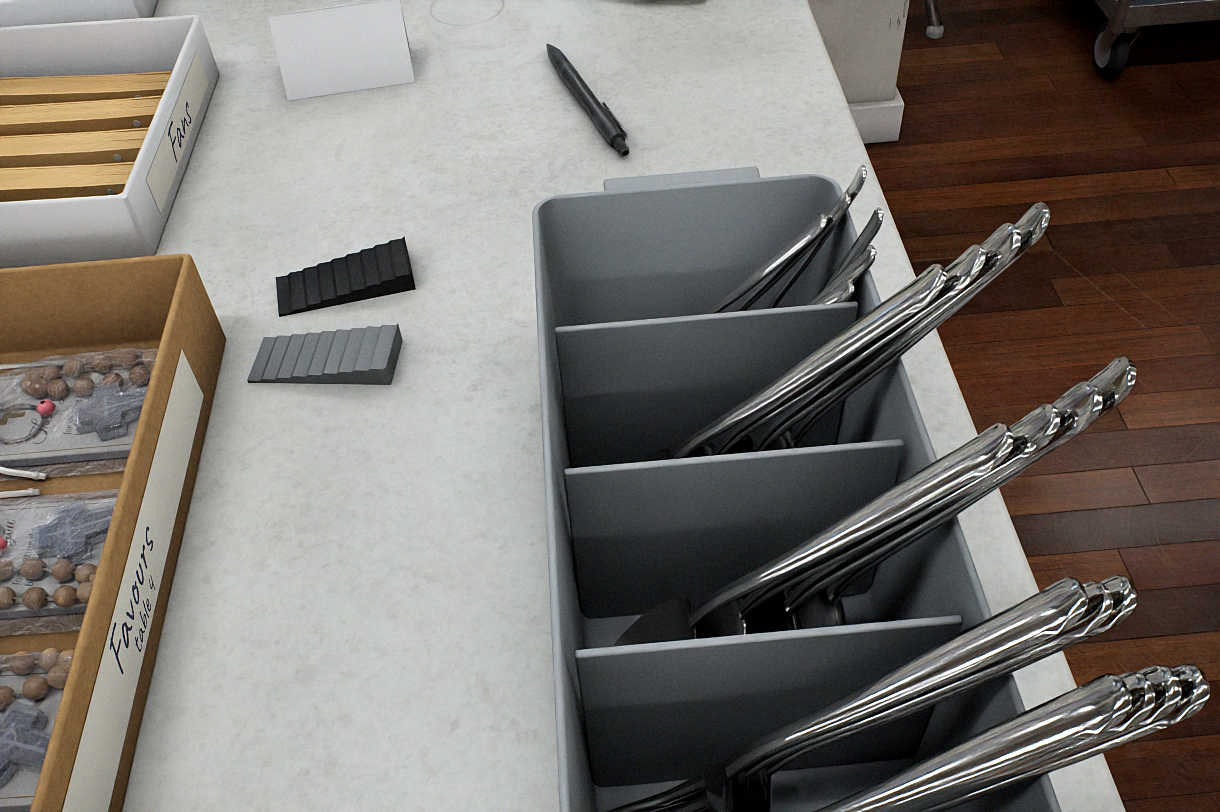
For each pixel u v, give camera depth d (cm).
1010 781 31.1
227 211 67.6
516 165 69.4
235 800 42.8
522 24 80.9
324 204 67.6
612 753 39.9
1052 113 197.2
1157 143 190.0
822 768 42.2
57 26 74.8
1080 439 147.5
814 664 36.3
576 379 46.7
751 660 35.8
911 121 197.5
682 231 50.9
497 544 50.2
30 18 80.5
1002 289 167.5
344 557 50.1
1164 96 199.1
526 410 55.6
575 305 53.6
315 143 72.0
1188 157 187.0
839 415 49.7
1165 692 28.5
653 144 70.2
